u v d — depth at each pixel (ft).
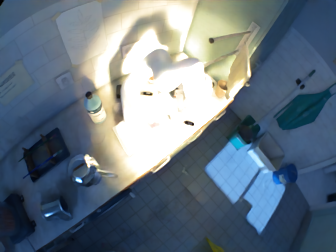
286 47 3.519
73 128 2.393
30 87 1.563
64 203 1.828
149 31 2.540
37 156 1.994
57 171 2.020
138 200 4.715
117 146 2.448
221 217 4.960
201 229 4.653
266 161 5.573
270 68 4.464
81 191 2.004
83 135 2.388
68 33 1.471
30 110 1.824
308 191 6.222
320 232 3.561
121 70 2.939
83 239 3.670
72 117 2.471
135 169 2.355
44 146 2.105
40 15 0.942
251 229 4.892
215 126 6.606
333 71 2.493
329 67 2.564
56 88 2.019
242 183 5.708
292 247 4.458
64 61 1.779
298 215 5.463
